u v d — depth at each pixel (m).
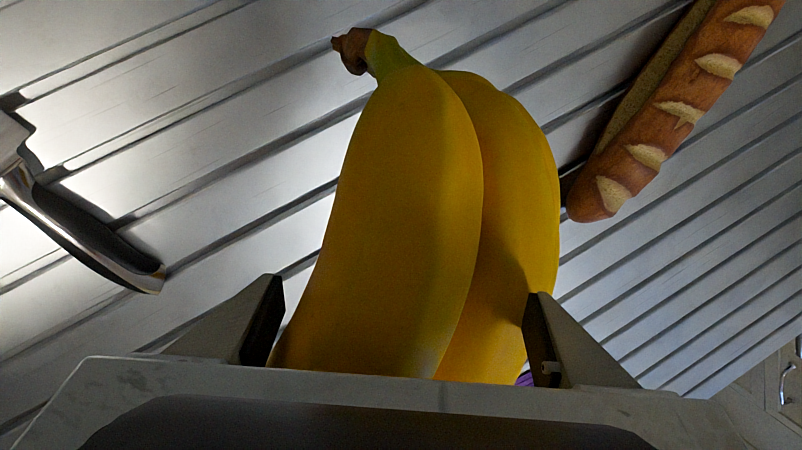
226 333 0.094
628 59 0.427
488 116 0.118
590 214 0.430
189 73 0.308
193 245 0.348
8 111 0.282
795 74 0.512
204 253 0.365
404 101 0.098
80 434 0.050
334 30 0.330
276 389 0.056
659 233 0.525
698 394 0.676
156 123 0.322
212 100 0.329
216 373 0.058
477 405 0.056
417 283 0.088
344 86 0.346
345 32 0.345
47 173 0.310
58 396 0.054
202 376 0.058
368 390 0.057
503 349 0.117
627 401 0.057
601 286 0.522
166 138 0.317
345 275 0.091
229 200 0.346
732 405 1.639
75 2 0.275
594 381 0.087
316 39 0.328
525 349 0.119
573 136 0.436
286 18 0.317
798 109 0.534
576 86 0.418
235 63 0.315
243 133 0.333
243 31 0.310
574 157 0.445
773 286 0.649
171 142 0.319
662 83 0.406
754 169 0.544
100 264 0.312
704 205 0.535
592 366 0.090
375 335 0.089
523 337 0.114
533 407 0.056
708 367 0.660
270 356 0.111
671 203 0.515
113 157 0.310
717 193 0.536
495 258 0.114
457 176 0.093
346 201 0.097
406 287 0.088
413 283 0.088
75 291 0.331
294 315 0.105
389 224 0.089
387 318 0.088
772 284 0.652
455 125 0.096
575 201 0.432
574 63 0.409
